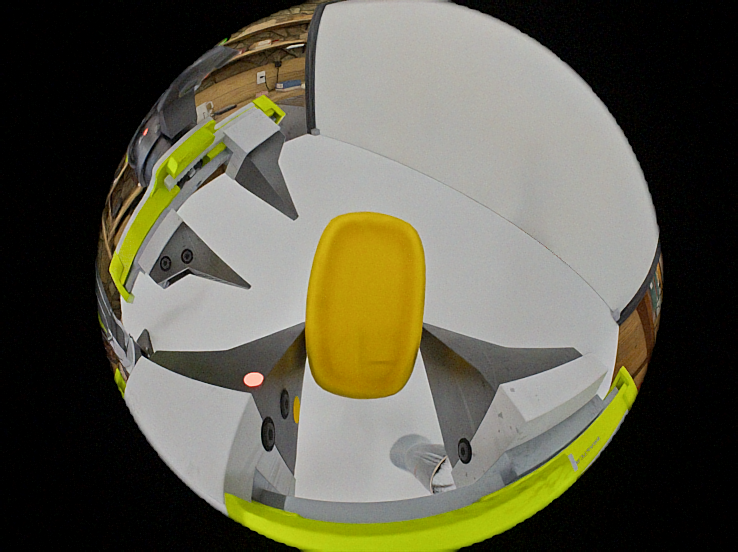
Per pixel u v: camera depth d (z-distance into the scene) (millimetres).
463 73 383
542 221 518
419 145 633
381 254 78
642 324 347
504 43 207
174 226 86
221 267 115
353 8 258
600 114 139
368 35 400
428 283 448
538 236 554
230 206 552
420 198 609
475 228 558
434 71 424
